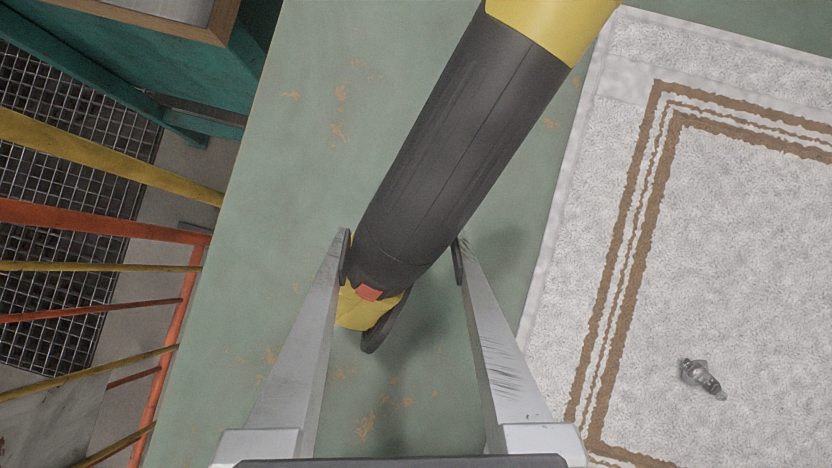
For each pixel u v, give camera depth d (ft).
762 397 1.120
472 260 0.591
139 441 3.243
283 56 1.230
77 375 2.036
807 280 1.133
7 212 1.761
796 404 1.116
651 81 1.177
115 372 4.042
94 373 2.143
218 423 1.177
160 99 3.481
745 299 1.135
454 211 0.521
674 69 1.176
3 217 1.760
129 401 4.022
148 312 4.064
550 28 0.420
